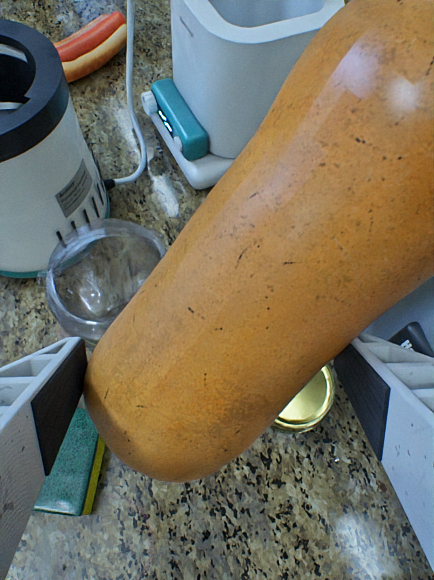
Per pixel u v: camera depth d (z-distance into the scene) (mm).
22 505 80
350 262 84
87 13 567
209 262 92
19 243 341
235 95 360
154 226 428
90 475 300
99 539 309
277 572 308
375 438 95
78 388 114
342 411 361
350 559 314
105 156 462
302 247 84
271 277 87
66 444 304
